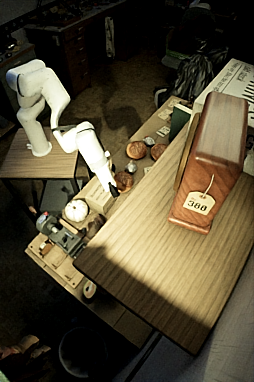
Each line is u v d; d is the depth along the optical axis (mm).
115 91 2915
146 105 2687
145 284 276
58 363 1368
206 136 217
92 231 1065
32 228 1958
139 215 329
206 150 207
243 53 392
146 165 1238
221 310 246
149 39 3528
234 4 2758
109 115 2652
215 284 263
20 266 1781
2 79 2018
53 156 1340
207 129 222
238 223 302
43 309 1581
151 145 1293
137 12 2897
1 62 1940
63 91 819
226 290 257
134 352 977
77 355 1328
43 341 1456
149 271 284
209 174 214
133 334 807
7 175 1304
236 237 292
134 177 1203
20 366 209
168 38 2272
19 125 2508
